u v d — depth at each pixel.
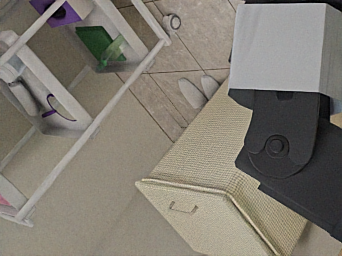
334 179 0.251
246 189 1.653
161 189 1.789
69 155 1.874
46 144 2.359
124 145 2.587
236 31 0.270
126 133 2.593
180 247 2.205
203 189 1.670
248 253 1.773
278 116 0.258
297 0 0.278
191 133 1.938
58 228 2.395
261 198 1.691
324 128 0.257
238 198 1.632
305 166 0.256
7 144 2.260
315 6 0.260
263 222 1.694
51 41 2.370
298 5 0.263
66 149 2.414
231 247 1.816
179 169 1.821
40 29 2.341
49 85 1.850
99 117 1.943
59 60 2.392
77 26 2.233
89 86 2.478
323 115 0.303
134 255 2.325
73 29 2.268
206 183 1.693
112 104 1.970
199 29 2.121
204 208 1.706
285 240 1.753
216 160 1.749
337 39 0.265
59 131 2.149
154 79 2.574
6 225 2.261
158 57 2.419
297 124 0.255
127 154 2.597
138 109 2.632
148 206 2.503
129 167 2.604
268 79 0.261
